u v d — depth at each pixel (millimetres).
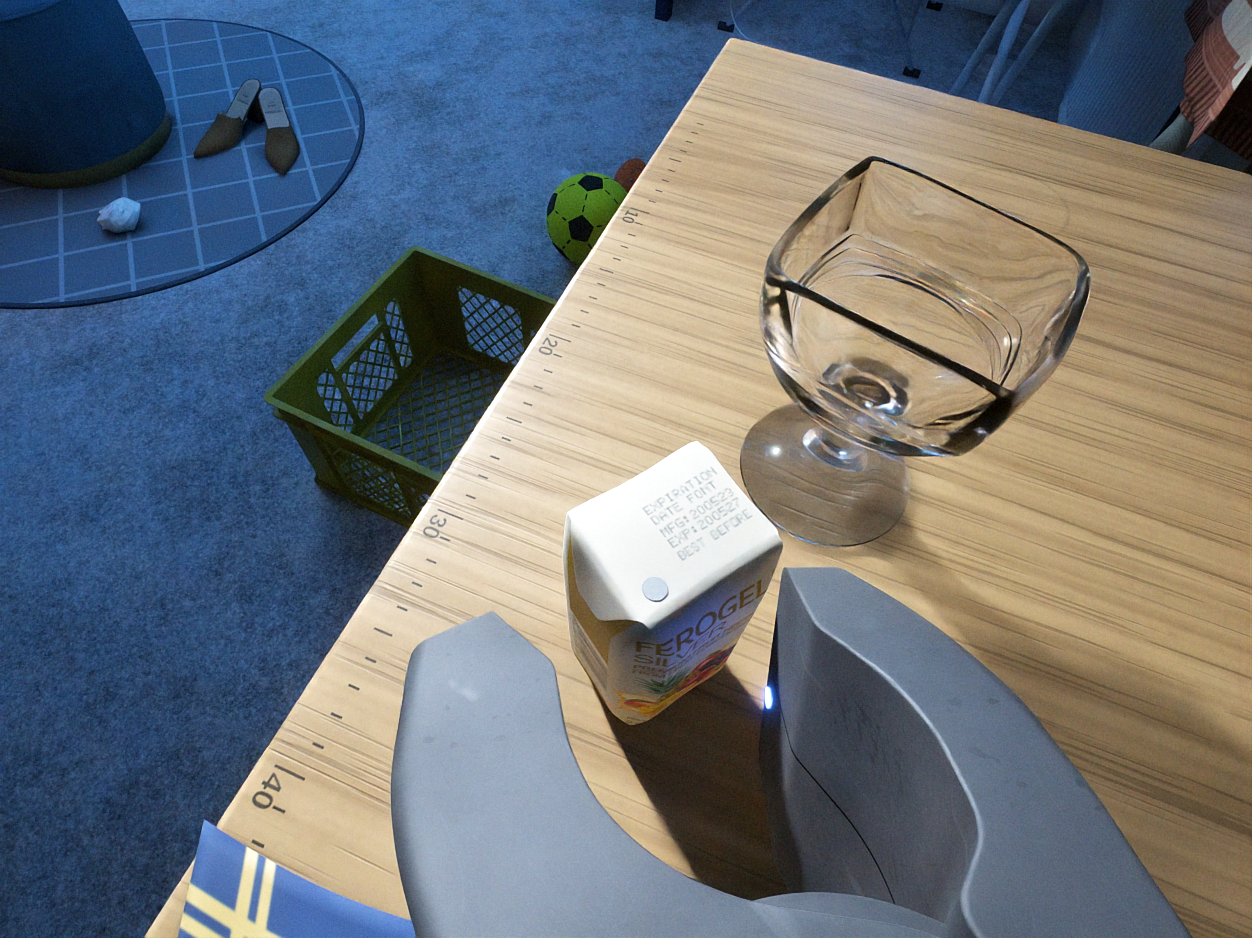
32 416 1340
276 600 1177
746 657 249
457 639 127
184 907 200
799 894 91
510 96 2002
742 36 2260
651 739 232
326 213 1694
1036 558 277
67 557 1195
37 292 1499
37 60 1461
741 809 223
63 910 933
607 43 2187
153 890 951
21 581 1168
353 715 231
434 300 1376
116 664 1106
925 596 266
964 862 89
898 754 109
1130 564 278
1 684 1080
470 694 111
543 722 103
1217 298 366
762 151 411
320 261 1606
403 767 98
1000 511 288
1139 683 253
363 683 237
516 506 276
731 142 414
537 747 98
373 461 1082
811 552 273
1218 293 368
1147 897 78
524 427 296
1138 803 231
